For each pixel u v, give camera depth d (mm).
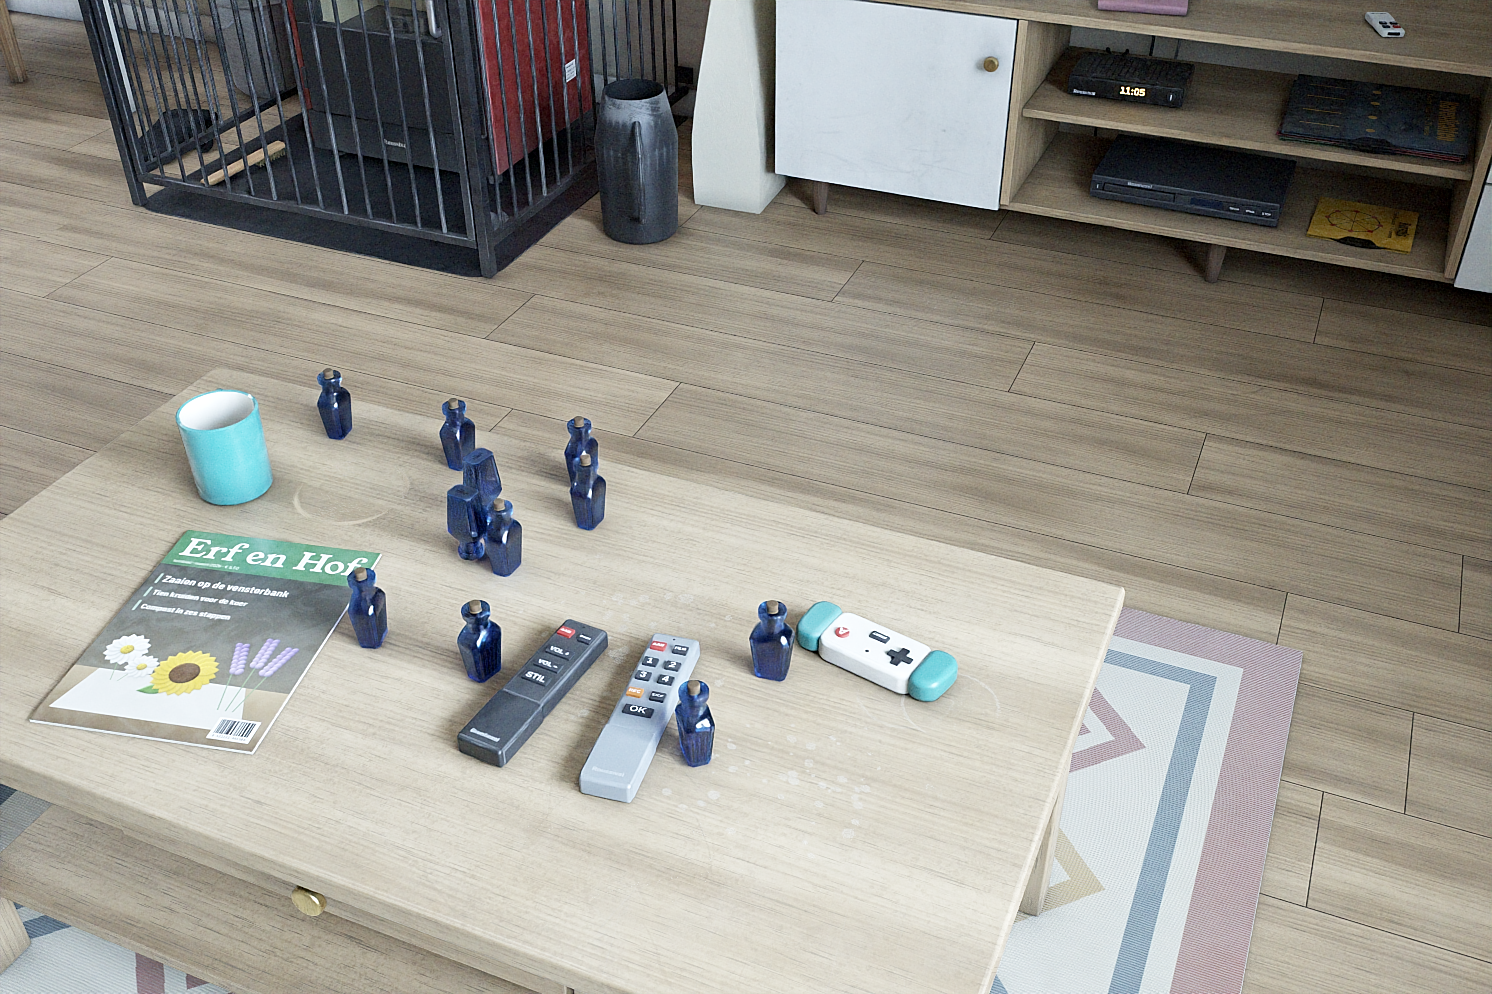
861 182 2999
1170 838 1733
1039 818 1190
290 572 1447
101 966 1595
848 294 2852
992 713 1288
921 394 2553
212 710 1290
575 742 1262
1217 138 2697
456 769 1237
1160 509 2276
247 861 1180
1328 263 2949
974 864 1152
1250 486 2325
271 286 2891
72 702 1299
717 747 1256
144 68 3901
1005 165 2856
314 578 1439
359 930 1482
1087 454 2400
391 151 3287
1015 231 3075
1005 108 2793
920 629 1379
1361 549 2192
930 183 2940
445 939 1124
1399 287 2865
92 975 1585
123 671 1331
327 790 1218
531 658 1319
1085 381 2585
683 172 3331
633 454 2406
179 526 1516
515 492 1562
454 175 3316
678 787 1219
